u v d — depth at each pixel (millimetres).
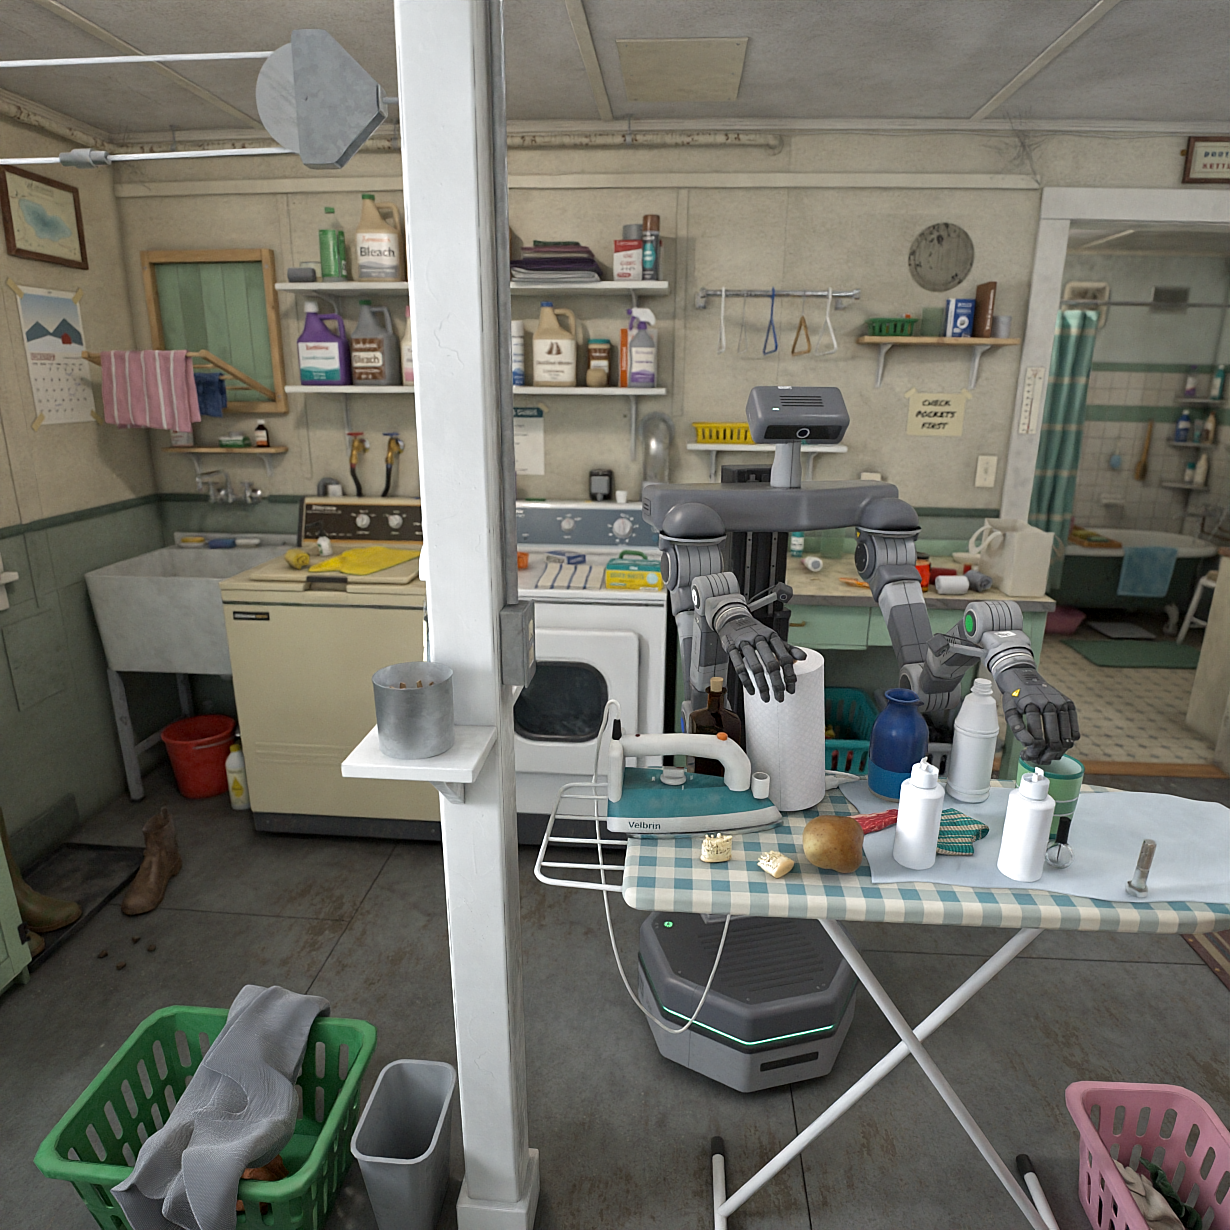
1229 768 3272
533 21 1955
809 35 2016
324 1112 1663
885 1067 1373
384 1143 1507
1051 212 2688
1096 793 1327
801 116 2650
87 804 2878
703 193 2772
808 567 2740
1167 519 5547
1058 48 2032
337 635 2526
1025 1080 1828
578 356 2959
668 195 2782
